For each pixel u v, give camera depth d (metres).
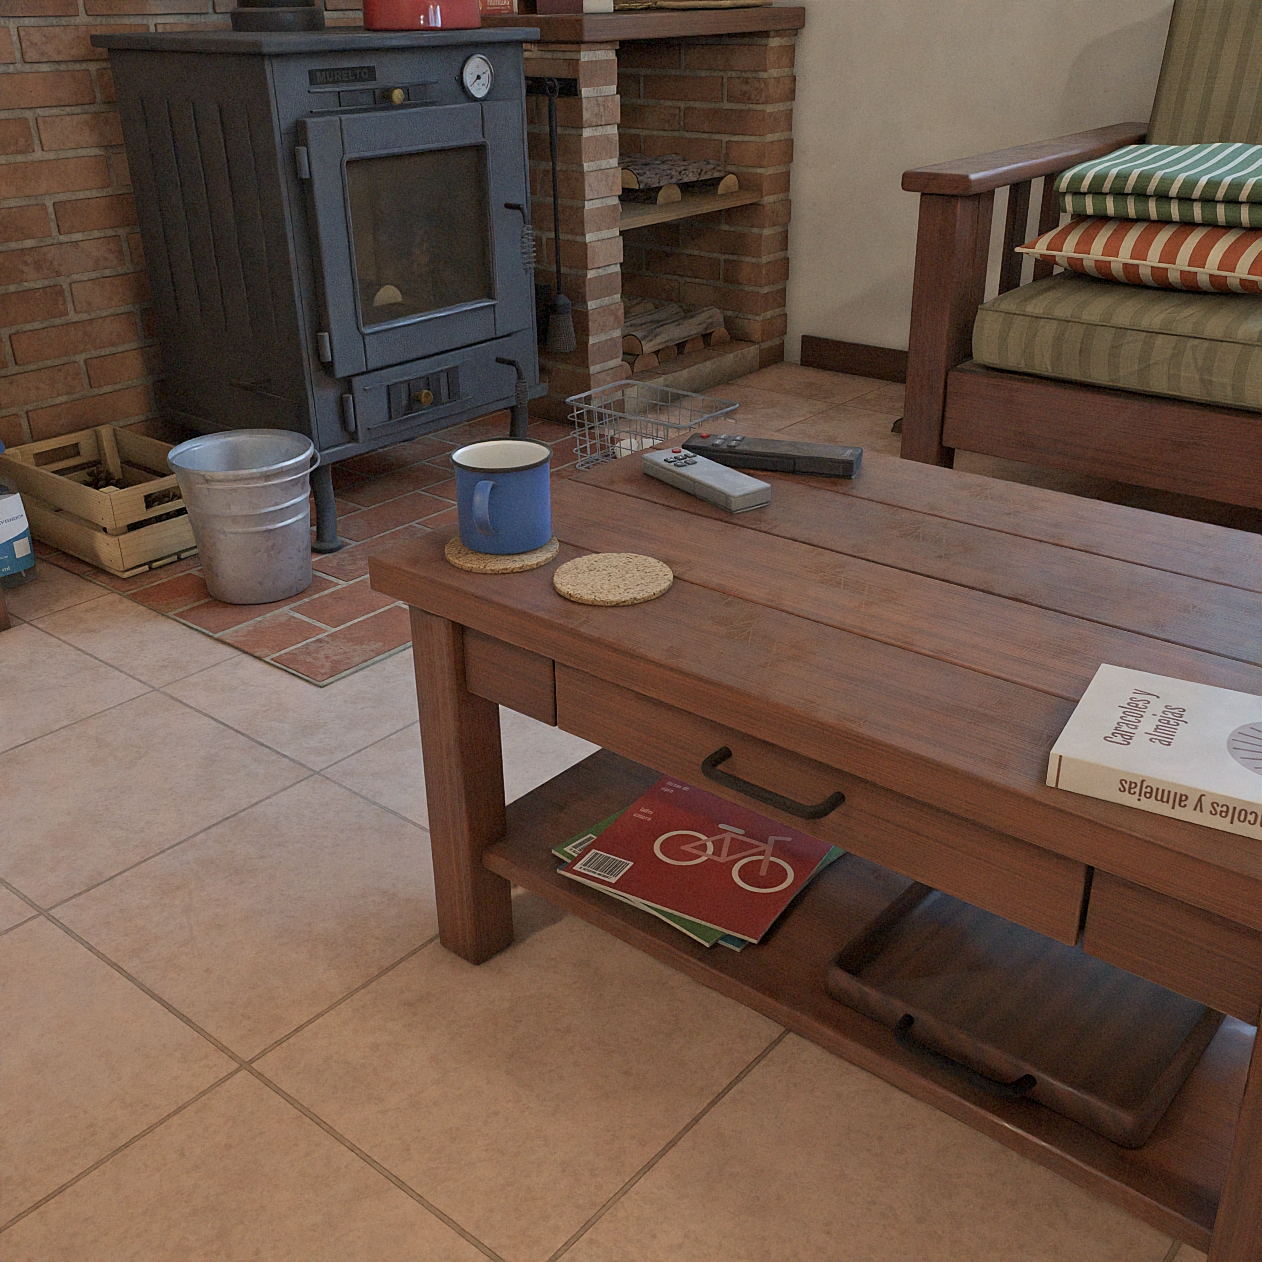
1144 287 2.119
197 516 2.068
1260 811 0.763
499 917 1.341
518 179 2.386
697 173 3.076
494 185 2.346
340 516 2.480
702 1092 1.181
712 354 3.264
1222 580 1.100
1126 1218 1.059
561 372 2.948
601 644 1.021
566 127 2.716
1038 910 0.882
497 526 1.145
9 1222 1.075
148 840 1.548
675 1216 1.065
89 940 1.388
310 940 1.379
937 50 2.936
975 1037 1.009
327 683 1.883
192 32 2.266
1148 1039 1.038
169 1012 1.287
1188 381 1.973
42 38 2.286
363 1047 1.239
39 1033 1.266
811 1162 1.111
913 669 0.967
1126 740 0.826
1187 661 0.972
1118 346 2.022
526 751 1.712
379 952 1.360
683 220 3.387
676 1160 1.114
